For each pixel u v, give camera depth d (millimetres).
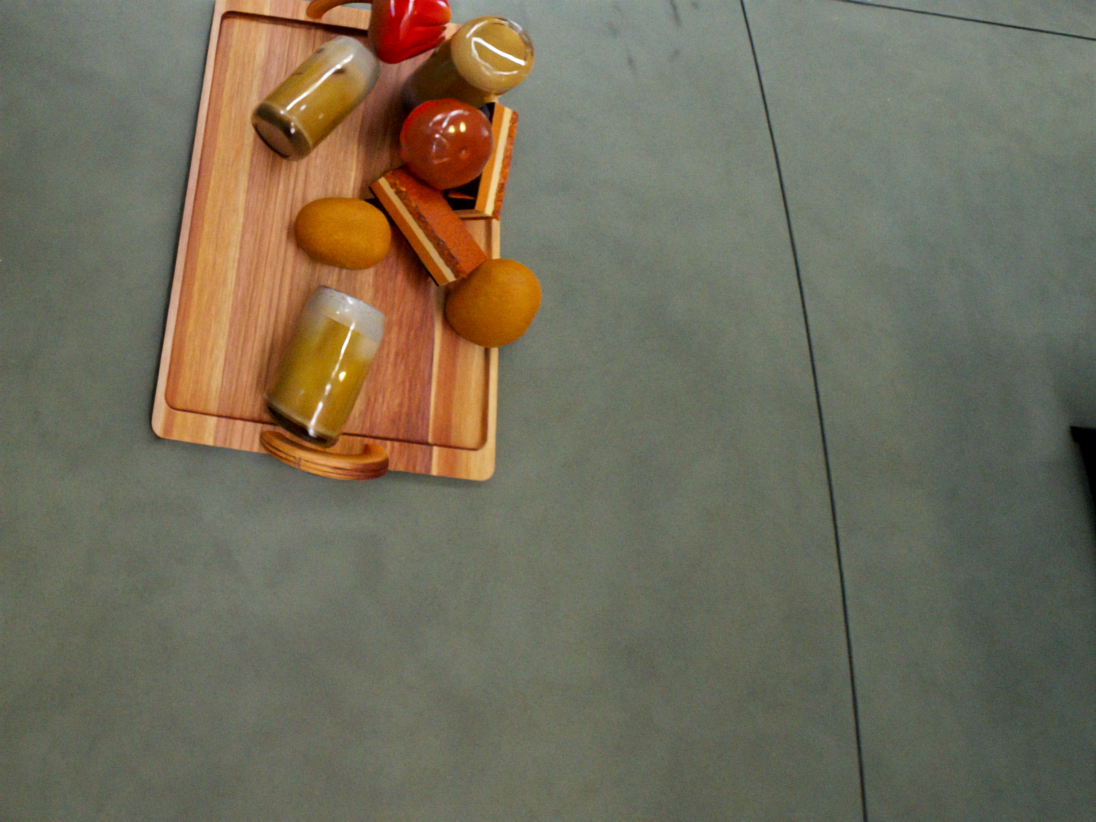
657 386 463
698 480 441
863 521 429
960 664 395
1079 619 402
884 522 428
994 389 458
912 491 435
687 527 431
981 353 467
